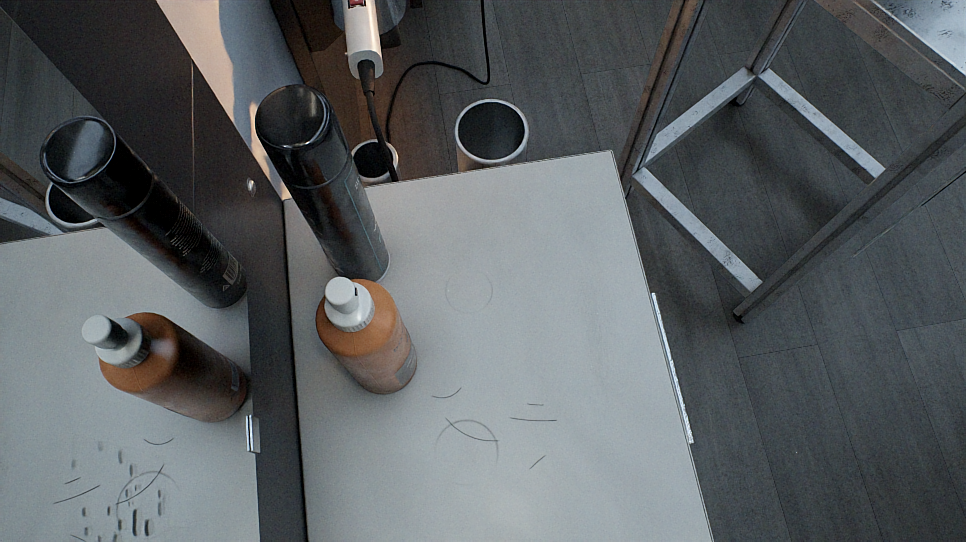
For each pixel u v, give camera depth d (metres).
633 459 0.595
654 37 1.795
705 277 1.564
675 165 1.664
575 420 0.607
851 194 1.633
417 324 0.639
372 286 0.493
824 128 1.535
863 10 0.797
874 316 1.528
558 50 1.783
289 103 0.430
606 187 0.686
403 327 0.529
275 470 0.521
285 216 0.678
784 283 1.281
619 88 1.741
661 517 0.578
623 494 0.585
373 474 0.592
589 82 1.748
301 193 0.473
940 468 1.413
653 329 0.635
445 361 0.626
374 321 0.479
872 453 1.426
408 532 0.576
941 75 0.769
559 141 1.689
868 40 0.817
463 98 1.735
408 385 0.619
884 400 1.463
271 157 0.438
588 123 1.706
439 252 0.663
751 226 1.606
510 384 0.618
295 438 0.594
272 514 0.497
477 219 0.675
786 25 1.426
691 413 1.458
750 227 1.606
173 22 0.534
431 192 0.686
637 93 1.736
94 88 0.327
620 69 1.761
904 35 0.773
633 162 1.453
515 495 0.585
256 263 0.560
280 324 0.605
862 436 1.438
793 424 1.448
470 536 0.574
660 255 1.583
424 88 1.746
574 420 0.607
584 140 1.690
